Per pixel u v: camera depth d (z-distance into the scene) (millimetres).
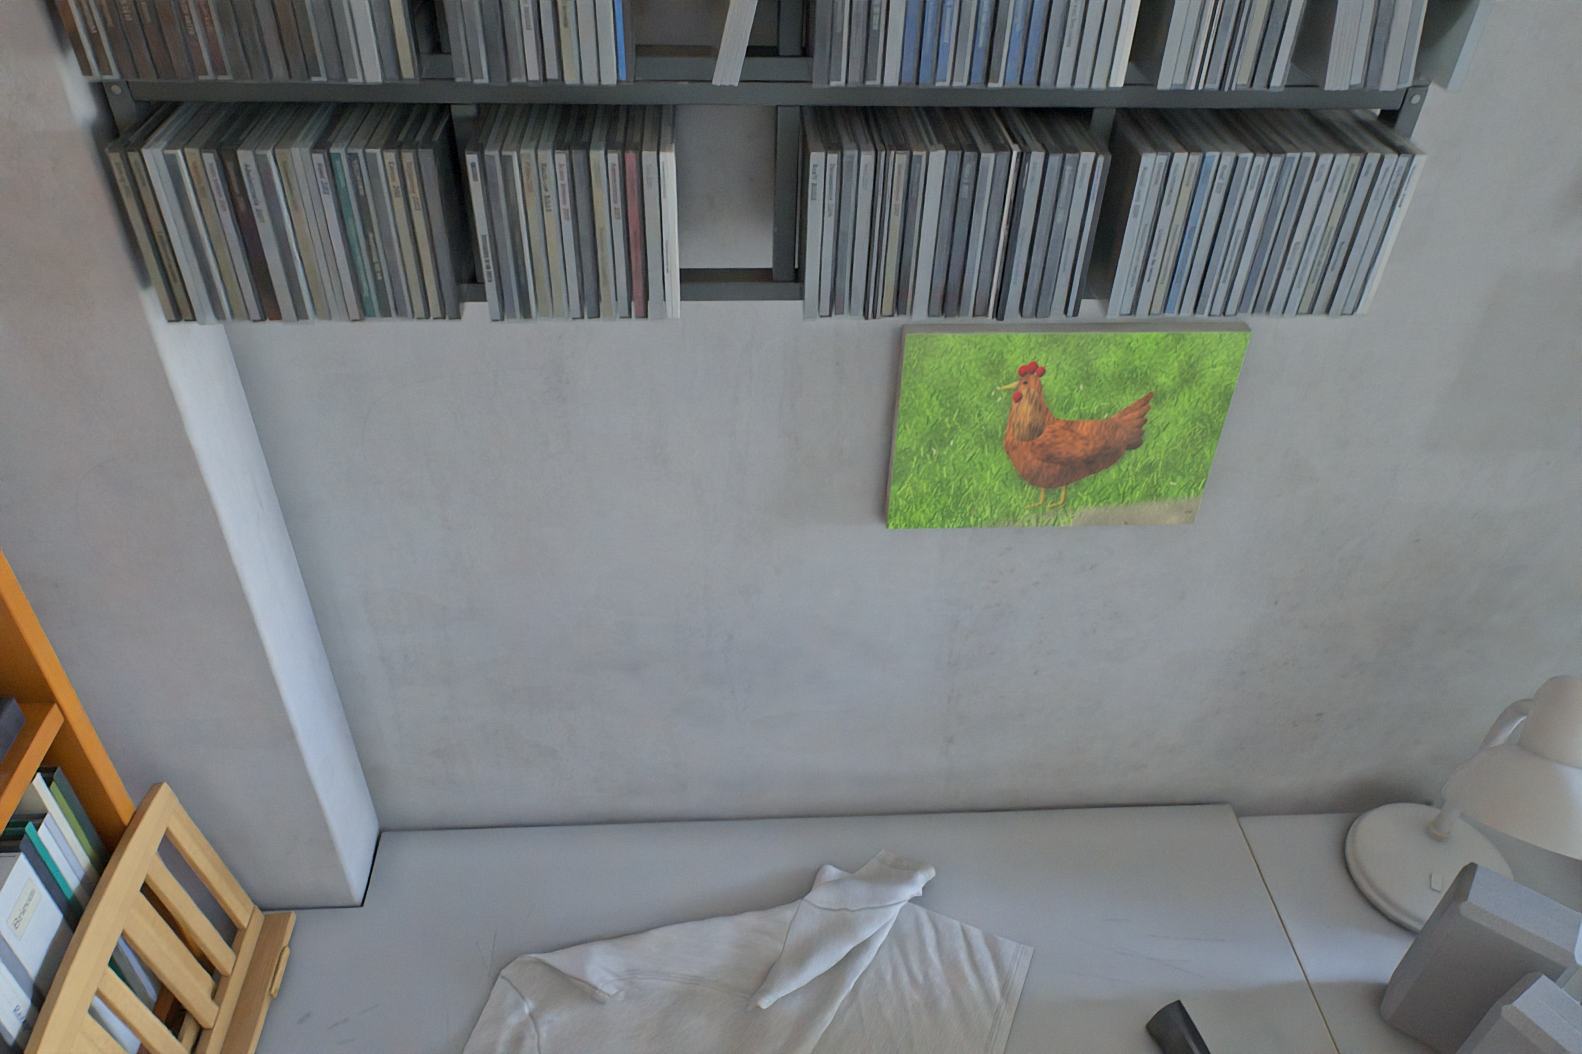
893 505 1112
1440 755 1441
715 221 943
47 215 799
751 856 1384
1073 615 1249
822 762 1377
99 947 1012
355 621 1191
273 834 1233
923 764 1390
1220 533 1188
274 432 1043
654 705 1297
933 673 1292
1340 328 1043
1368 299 862
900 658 1274
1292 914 1344
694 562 1169
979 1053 1204
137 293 839
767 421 1068
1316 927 1331
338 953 1273
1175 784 1445
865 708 1322
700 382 1038
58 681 981
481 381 1023
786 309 997
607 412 1051
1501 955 1105
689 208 935
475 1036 1202
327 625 1192
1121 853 1402
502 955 1276
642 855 1381
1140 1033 1228
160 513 962
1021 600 1230
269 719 1123
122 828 1091
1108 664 1301
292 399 1023
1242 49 739
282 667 1095
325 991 1238
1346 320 1038
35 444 913
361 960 1267
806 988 1245
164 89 770
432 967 1263
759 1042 1194
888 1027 1222
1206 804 1474
